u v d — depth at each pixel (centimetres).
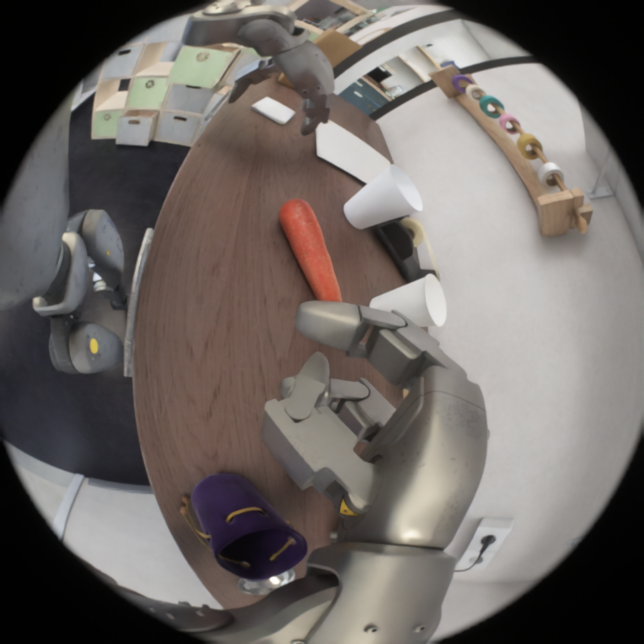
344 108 45.1
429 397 7.5
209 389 18.0
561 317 21.9
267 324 22.7
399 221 34.4
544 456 18.9
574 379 17.9
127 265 75.4
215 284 19.8
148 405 14.1
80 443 42.6
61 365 16.8
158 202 85.7
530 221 26.1
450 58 63.3
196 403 17.0
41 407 28.4
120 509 34.0
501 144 25.9
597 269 13.6
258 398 20.8
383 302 30.8
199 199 19.2
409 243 35.1
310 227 23.0
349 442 8.1
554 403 20.7
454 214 40.9
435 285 29.1
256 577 7.6
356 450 27.6
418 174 48.2
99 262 29.3
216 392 18.4
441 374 8.3
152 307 15.7
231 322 20.4
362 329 11.7
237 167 22.4
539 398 23.8
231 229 21.4
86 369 21.6
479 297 36.7
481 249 36.2
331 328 11.5
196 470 15.3
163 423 14.6
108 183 62.2
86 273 21.6
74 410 45.8
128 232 75.2
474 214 36.9
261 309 22.6
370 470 7.1
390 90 139.9
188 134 85.3
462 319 39.6
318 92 14.0
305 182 29.2
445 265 43.2
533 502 15.8
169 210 17.0
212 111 28.0
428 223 46.6
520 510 17.4
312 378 10.9
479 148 32.3
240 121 23.0
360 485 6.5
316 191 30.3
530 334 27.4
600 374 12.4
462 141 35.6
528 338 27.7
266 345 22.3
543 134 14.8
